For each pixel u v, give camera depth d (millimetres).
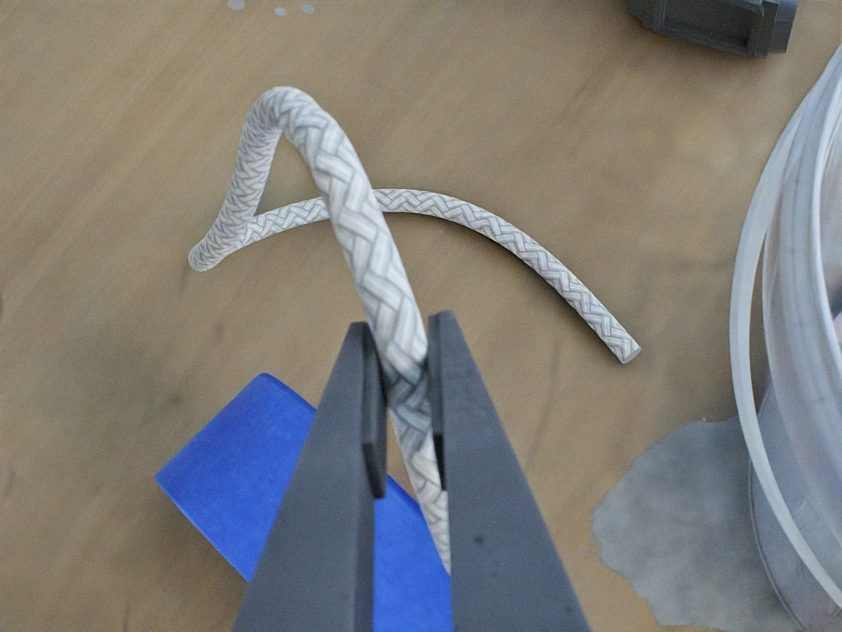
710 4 455
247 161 287
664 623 403
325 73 492
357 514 177
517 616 156
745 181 459
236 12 508
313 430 193
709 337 438
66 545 431
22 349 460
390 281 206
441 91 485
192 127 489
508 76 484
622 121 473
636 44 485
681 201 459
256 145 275
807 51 478
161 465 439
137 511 433
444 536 233
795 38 480
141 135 490
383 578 304
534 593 159
